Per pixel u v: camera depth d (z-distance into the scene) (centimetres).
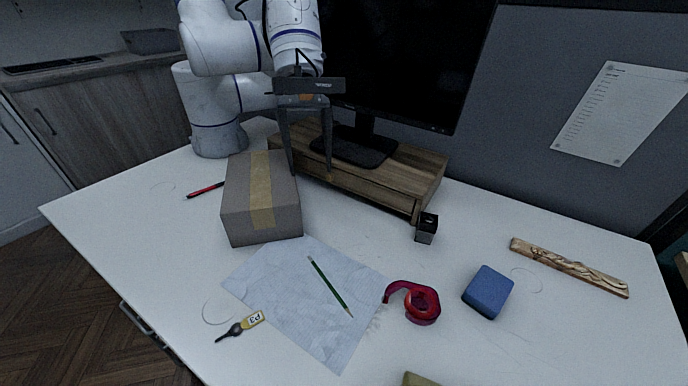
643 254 62.7
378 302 51.3
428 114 58.2
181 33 49.0
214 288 52.8
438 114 57.0
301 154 77.8
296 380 40.9
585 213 71.7
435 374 42.1
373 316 49.2
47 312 120.5
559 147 67.0
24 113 136.8
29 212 154.7
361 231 66.1
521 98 66.1
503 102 68.6
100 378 101.2
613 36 52.5
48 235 156.2
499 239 65.3
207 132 86.9
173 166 86.9
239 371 41.7
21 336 112.2
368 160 70.6
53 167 155.0
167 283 53.4
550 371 42.8
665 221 63.1
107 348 109.5
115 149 177.0
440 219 70.4
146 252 59.3
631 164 61.2
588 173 66.6
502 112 69.9
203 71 53.2
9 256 143.8
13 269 137.5
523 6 57.3
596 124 60.7
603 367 43.5
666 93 52.5
